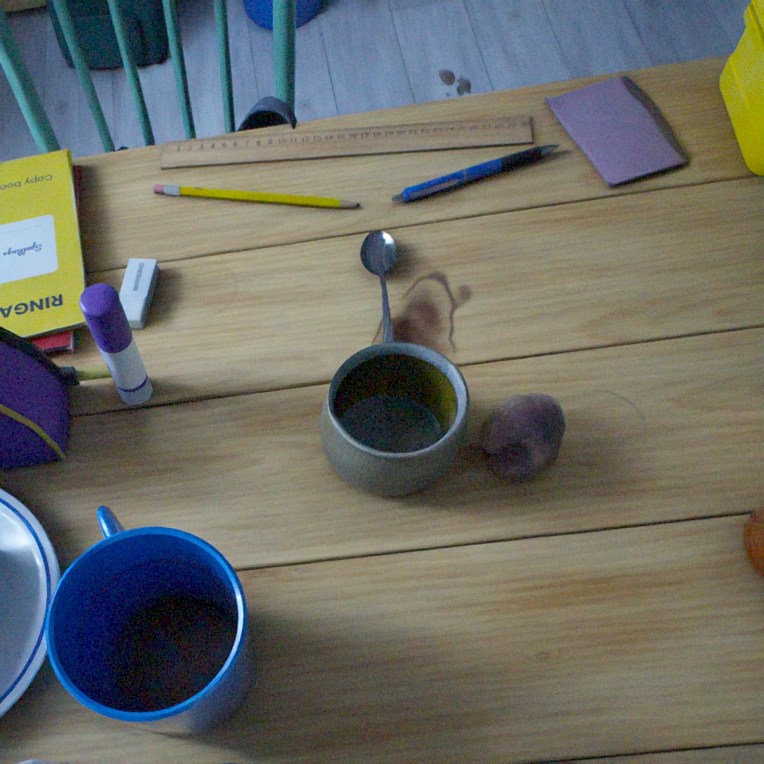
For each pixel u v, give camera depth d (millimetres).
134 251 530
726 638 380
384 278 482
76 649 336
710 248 475
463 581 408
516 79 1597
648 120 512
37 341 495
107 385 487
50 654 304
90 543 443
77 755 395
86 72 802
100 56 1706
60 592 315
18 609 419
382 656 397
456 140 532
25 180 550
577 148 520
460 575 409
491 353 463
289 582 419
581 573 402
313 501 437
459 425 381
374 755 378
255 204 534
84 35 1662
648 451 425
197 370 483
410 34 1692
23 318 498
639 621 389
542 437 400
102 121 850
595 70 1581
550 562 406
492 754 372
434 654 394
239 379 477
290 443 454
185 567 360
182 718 305
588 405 441
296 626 409
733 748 361
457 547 416
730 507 407
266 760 383
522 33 1651
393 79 1641
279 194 526
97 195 556
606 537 408
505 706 380
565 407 442
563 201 504
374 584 413
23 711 408
